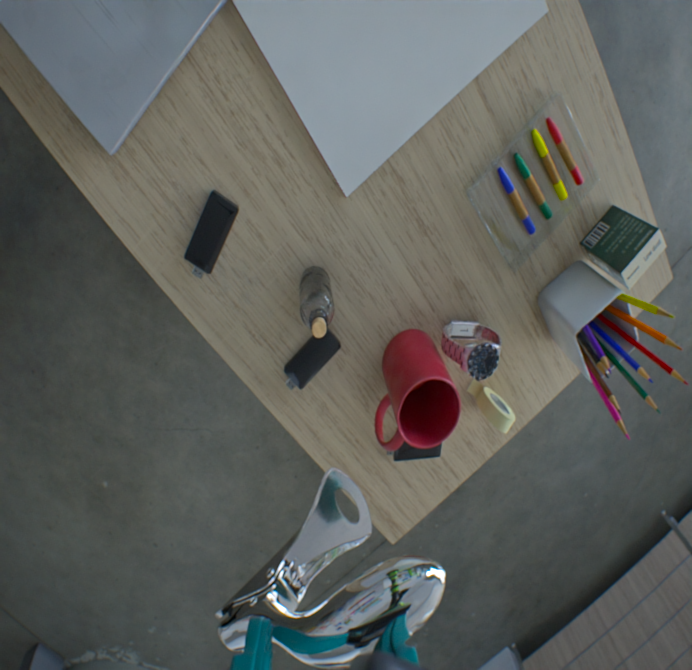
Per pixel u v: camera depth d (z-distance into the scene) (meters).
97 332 1.475
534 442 1.978
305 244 0.522
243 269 0.518
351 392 0.596
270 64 0.451
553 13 0.489
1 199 1.285
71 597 1.816
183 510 1.761
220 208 0.480
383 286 0.556
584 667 2.142
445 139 0.513
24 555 1.706
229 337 0.541
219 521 1.808
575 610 2.484
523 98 0.514
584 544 2.290
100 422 1.579
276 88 0.465
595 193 0.569
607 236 0.553
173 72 0.442
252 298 0.531
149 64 0.420
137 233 0.484
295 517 1.869
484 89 0.503
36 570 1.740
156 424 1.621
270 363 0.561
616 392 1.981
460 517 2.040
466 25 0.472
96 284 1.425
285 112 0.473
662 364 0.496
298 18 0.443
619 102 1.552
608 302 0.508
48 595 1.794
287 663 2.171
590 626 2.251
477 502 2.030
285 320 0.547
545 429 1.966
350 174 0.501
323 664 0.189
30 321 1.419
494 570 2.210
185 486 1.727
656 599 2.105
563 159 0.536
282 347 0.557
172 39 0.417
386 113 0.487
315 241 0.523
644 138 1.614
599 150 0.551
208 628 2.000
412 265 0.554
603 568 2.402
